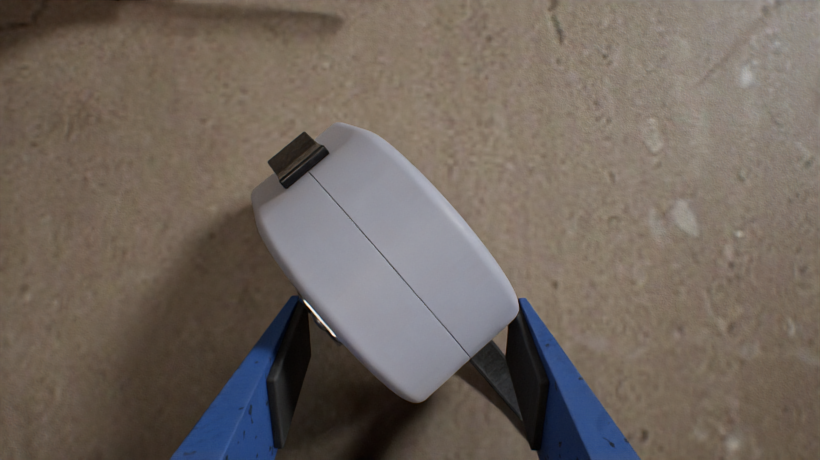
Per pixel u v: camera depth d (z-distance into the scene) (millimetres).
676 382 153
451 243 96
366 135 108
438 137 158
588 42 163
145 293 150
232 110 157
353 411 149
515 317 117
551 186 158
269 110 157
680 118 162
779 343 156
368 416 149
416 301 96
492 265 100
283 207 105
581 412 87
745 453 152
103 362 148
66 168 153
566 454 89
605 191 159
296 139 130
